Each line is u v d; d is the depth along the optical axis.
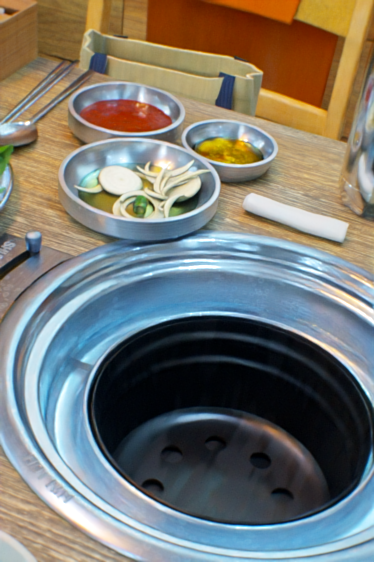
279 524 0.562
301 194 0.809
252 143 0.857
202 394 0.746
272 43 1.429
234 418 0.750
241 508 0.678
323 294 0.716
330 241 0.753
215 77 1.239
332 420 0.694
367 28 1.257
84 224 0.718
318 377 0.699
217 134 0.861
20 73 0.945
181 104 0.867
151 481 0.697
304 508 0.685
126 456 0.705
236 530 0.549
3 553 0.395
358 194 0.772
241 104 1.175
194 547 0.509
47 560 0.478
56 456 0.551
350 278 0.713
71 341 0.670
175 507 0.560
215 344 0.724
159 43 1.483
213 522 0.557
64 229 0.725
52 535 0.491
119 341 0.675
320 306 0.721
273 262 0.732
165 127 0.857
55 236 0.716
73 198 0.715
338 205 0.801
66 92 0.910
